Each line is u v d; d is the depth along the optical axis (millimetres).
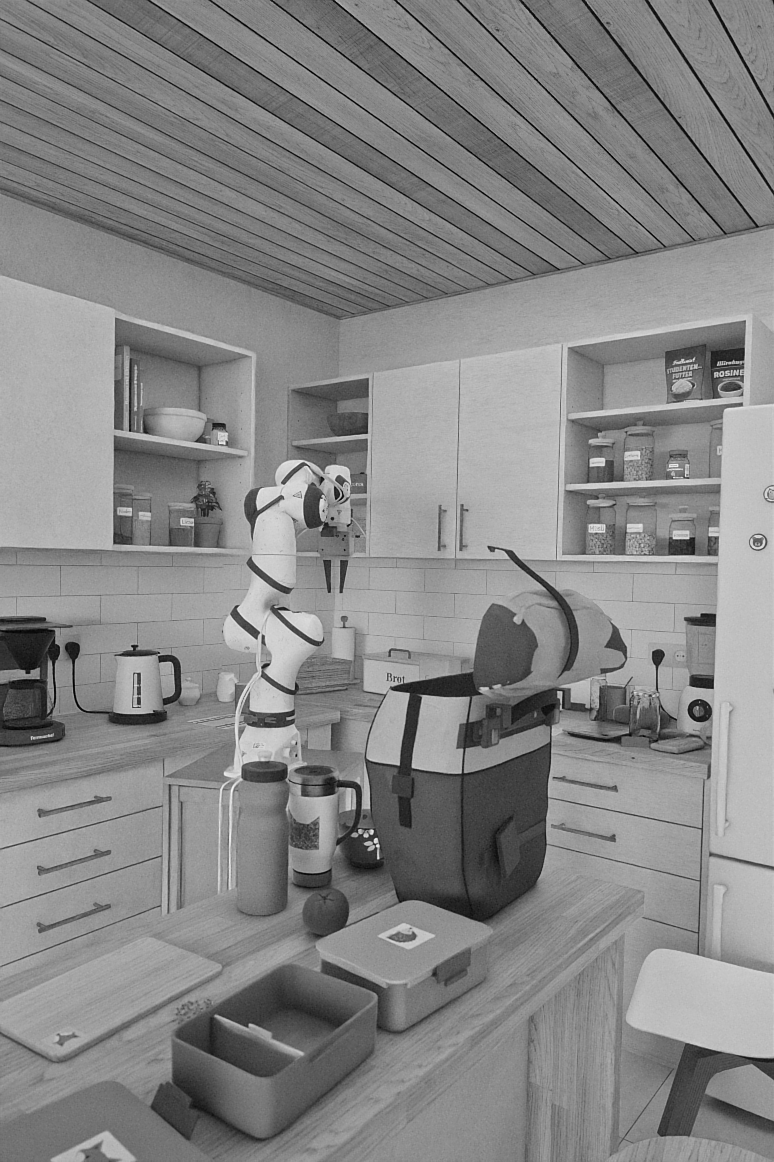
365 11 1672
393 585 3623
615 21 1688
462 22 1700
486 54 1805
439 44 1774
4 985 988
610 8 1649
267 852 1192
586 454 2905
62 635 2737
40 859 2088
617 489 2727
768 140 2143
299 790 1290
